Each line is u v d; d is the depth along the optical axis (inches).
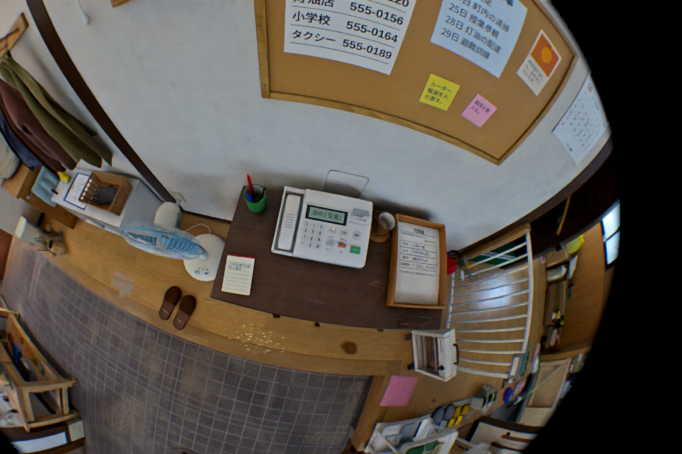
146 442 34.85
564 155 7.04
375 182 26.69
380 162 23.00
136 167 37.98
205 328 45.48
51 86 17.81
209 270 49.77
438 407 29.94
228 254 27.89
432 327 22.36
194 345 52.53
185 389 46.38
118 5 9.11
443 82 11.35
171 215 31.62
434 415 28.35
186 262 50.97
